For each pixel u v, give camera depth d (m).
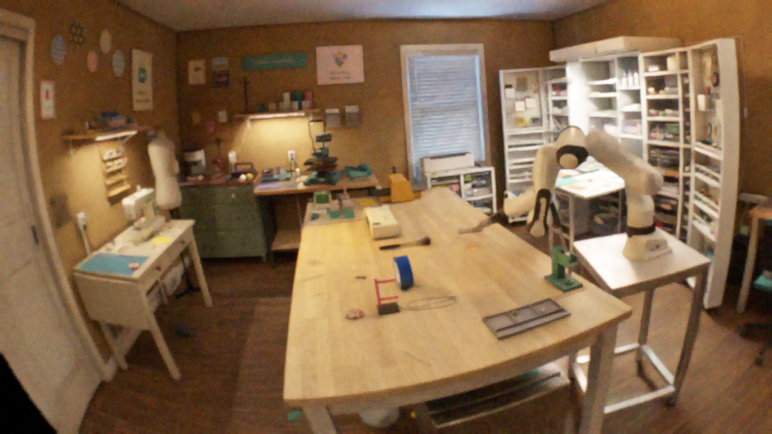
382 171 4.091
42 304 0.655
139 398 0.925
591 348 0.996
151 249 1.617
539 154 1.472
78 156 1.408
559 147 1.397
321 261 1.448
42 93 1.060
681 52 2.428
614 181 2.917
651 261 1.302
